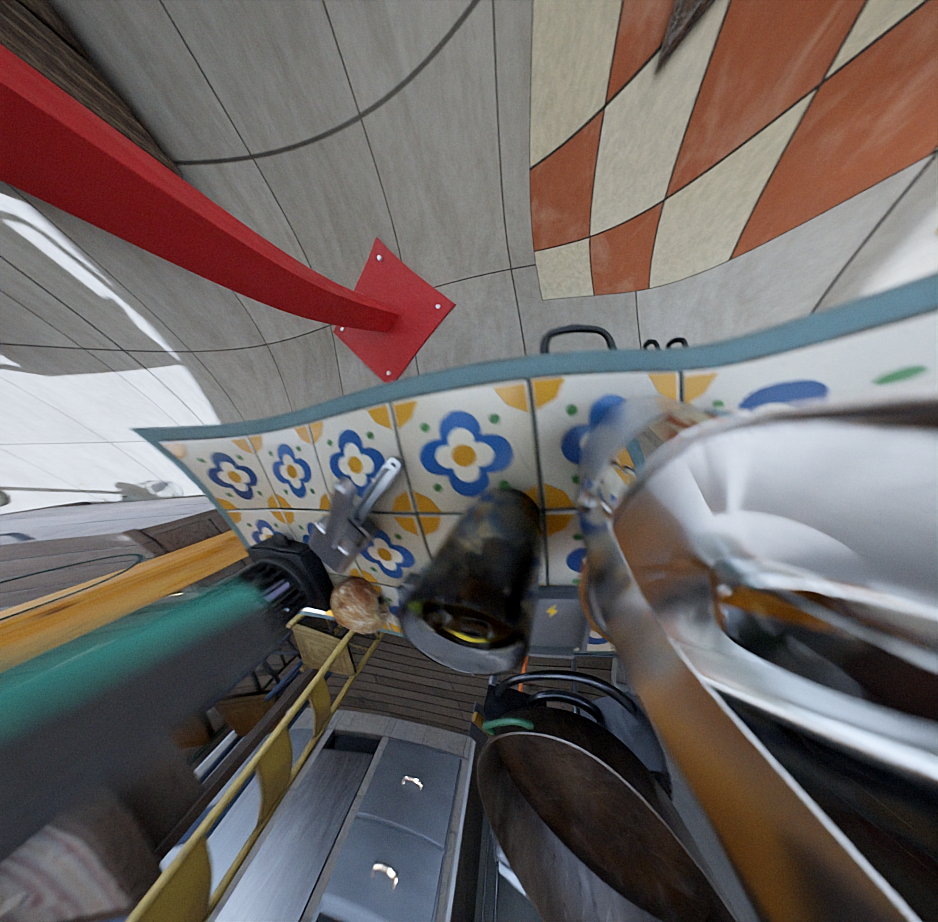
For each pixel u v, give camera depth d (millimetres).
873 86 673
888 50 666
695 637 127
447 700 2092
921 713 81
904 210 705
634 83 698
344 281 998
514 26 722
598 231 764
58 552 1244
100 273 1237
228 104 918
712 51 679
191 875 909
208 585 1321
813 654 81
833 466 88
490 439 251
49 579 1323
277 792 1078
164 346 1321
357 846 2011
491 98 750
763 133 689
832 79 673
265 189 960
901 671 77
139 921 849
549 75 720
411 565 331
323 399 1229
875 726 113
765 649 85
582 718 442
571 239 785
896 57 667
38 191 422
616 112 709
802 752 165
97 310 1312
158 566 1053
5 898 1268
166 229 460
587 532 104
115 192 435
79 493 1885
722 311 770
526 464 252
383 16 776
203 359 1306
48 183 421
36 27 898
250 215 1003
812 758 164
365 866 1958
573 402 224
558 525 266
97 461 1744
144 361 1381
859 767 165
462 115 770
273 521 384
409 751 2213
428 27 758
